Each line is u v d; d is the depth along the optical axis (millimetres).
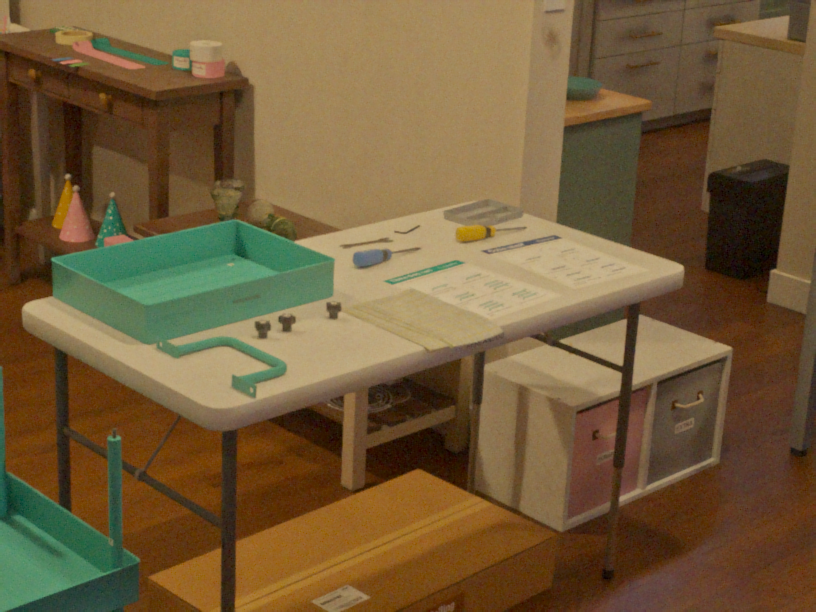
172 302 2835
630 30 7275
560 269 3318
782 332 5174
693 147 7395
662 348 4097
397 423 4035
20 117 5617
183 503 2808
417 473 3797
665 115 7627
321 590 3273
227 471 2686
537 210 4018
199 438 4229
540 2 3814
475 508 3642
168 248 3188
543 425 3805
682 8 7490
